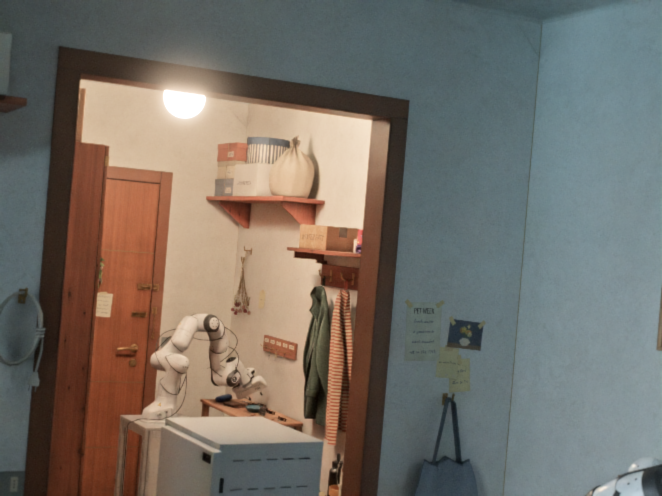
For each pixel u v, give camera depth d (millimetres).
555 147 3950
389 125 3778
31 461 3259
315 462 3594
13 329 3225
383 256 3788
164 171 7056
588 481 3672
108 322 6922
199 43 3453
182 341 6181
